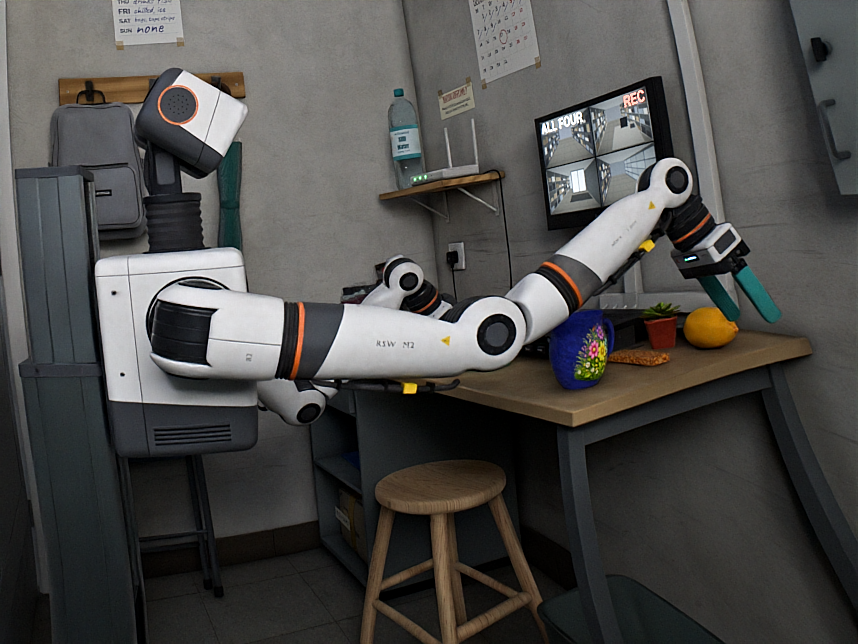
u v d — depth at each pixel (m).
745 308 1.177
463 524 1.744
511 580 1.668
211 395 0.870
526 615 1.529
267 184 2.381
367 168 2.464
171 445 0.850
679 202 0.844
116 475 0.906
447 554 1.290
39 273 0.985
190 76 1.049
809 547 1.094
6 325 2.083
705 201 1.275
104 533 0.867
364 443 1.774
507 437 1.847
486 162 2.139
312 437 2.120
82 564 0.849
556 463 1.676
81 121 2.190
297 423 1.308
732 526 1.201
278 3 2.569
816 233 1.052
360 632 1.532
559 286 0.806
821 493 1.017
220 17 2.512
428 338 0.779
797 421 1.046
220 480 2.056
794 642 1.144
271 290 2.281
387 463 1.767
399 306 1.356
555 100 1.825
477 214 2.177
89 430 0.913
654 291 1.418
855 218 0.996
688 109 1.339
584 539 0.917
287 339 0.779
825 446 1.052
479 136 2.181
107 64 2.389
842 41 0.941
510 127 2.023
